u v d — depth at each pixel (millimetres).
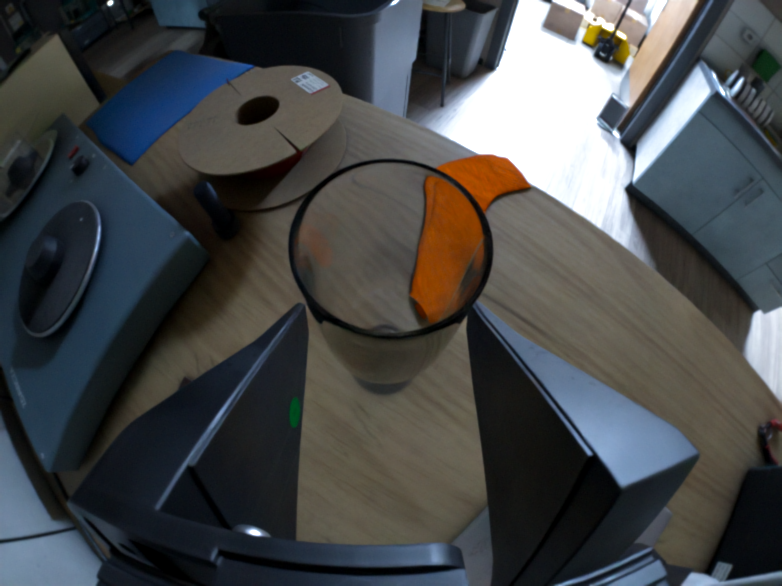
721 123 827
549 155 1618
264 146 280
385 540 222
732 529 184
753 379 284
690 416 267
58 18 1731
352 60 715
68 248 217
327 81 324
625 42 2086
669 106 1240
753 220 992
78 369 192
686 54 967
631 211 1528
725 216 1133
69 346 198
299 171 347
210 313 285
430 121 1643
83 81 373
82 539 168
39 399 173
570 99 1887
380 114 394
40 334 184
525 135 1664
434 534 226
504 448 72
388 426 260
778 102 666
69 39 270
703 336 305
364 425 259
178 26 2249
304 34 661
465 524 230
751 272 1183
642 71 1548
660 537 213
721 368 290
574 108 1844
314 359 277
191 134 288
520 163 1570
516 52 2092
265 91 315
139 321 235
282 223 324
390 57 837
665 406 272
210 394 54
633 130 1627
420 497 238
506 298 308
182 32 2220
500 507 71
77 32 2092
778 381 1177
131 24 2440
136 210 254
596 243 341
